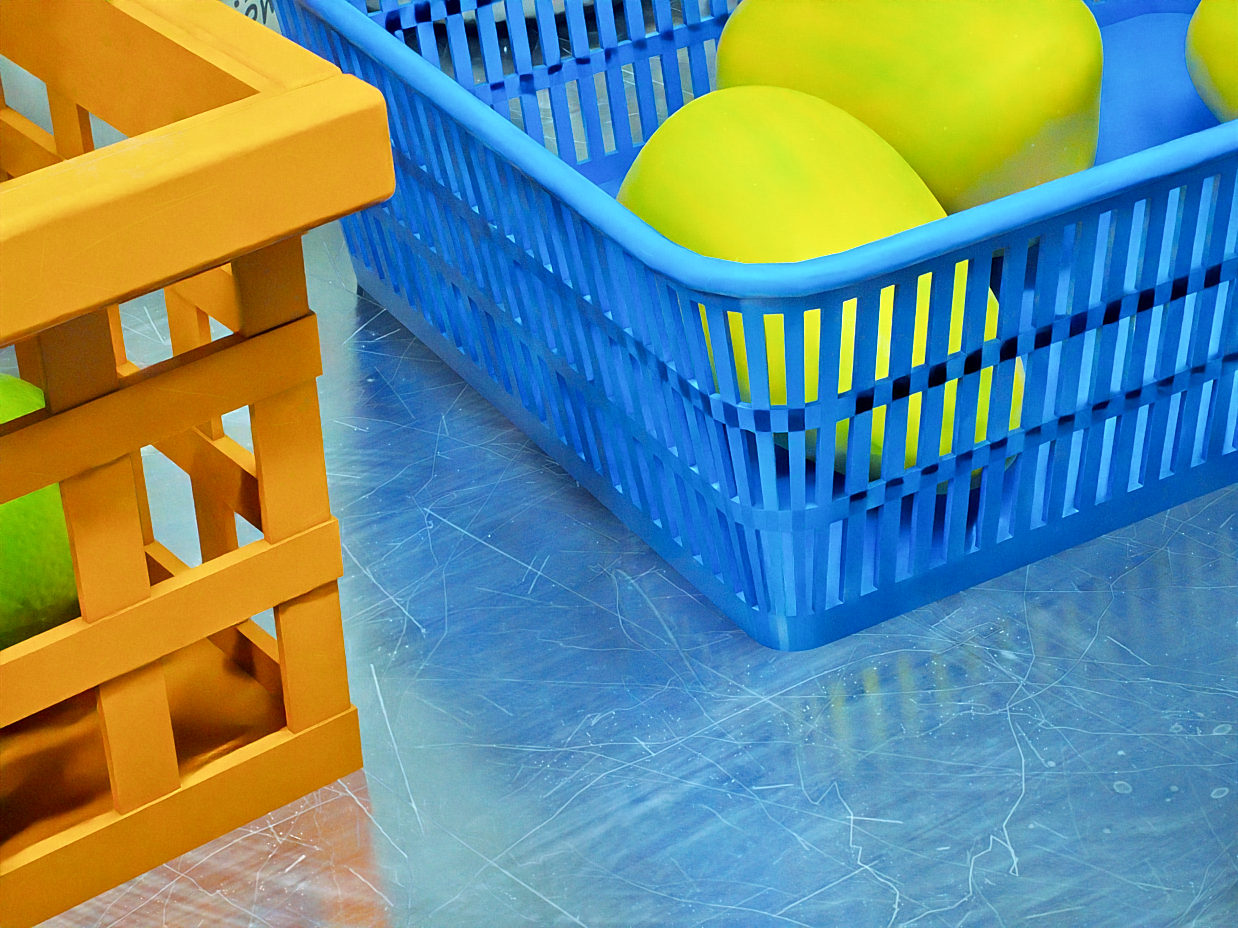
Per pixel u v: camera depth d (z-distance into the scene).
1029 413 0.599
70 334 0.498
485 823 0.566
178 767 0.579
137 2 0.542
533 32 0.886
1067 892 0.537
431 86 0.621
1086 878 0.540
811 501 0.650
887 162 0.655
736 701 0.593
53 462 0.506
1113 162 0.567
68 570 0.564
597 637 0.616
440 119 0.638
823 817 0.560
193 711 0.595
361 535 0.655
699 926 0.536
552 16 0.767
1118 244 0.583
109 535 0.521
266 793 0.570
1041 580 0.622
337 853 0.561
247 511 0.575
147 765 0.550
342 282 0.758
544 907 0.543
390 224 0.707
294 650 0.560
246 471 0.568
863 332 0.559
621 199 0.670
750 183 0.639
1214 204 0.592
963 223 0.551
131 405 0.511
